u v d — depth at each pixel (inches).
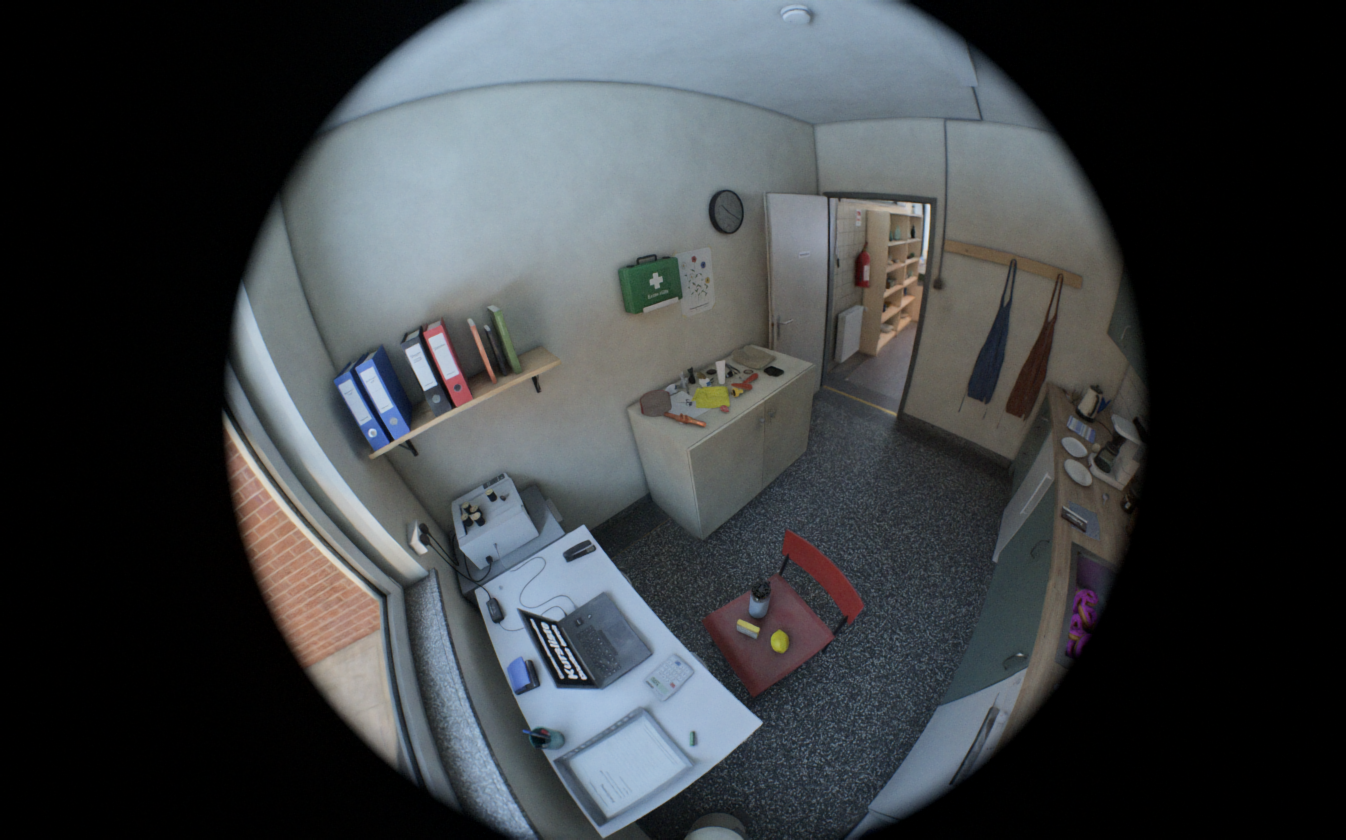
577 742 25.98
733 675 53.43
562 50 28.81
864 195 85.15
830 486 93.03
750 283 91.85
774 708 46.14
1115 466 30.16
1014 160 43.57
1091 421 44.07
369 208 29.79
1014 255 57.08
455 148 34.67
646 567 78.65
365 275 33.62
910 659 47.11
